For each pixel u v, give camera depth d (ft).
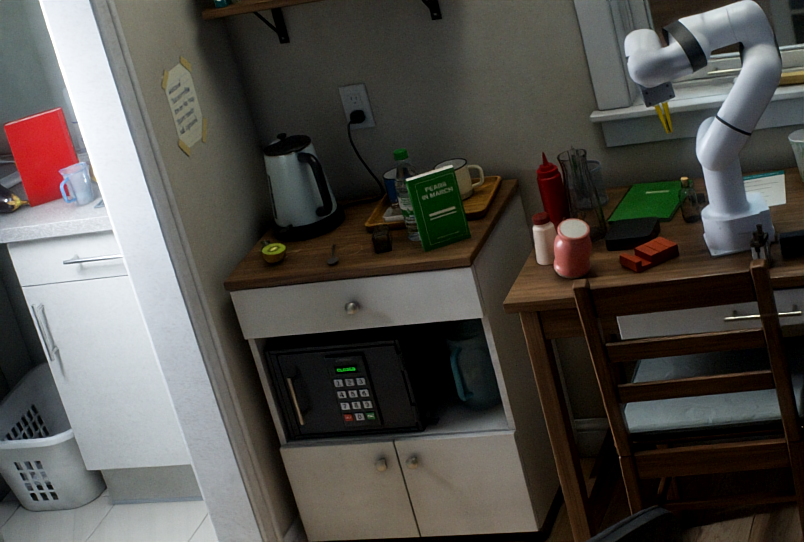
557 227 13.790
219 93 14.802
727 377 12.301
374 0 14.544
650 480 15.218
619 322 12.892
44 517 17.261
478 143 14.839
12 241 15.728
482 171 14.543
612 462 15.643
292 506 15.337
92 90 13.344
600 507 15.027
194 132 14.338
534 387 14.735
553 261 13.478
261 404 14.988
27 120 15.780
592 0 13.955
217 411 14.308
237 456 14.469
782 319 12.511
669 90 12.758
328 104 15.076
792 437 12.413
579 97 14.404
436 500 14.673
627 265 13.067
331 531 15.125
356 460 14.727
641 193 14.204
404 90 14.820
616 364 15.003
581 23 14.065
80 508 17.256
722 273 11.859
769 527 14.124
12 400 17.908
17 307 18.640
